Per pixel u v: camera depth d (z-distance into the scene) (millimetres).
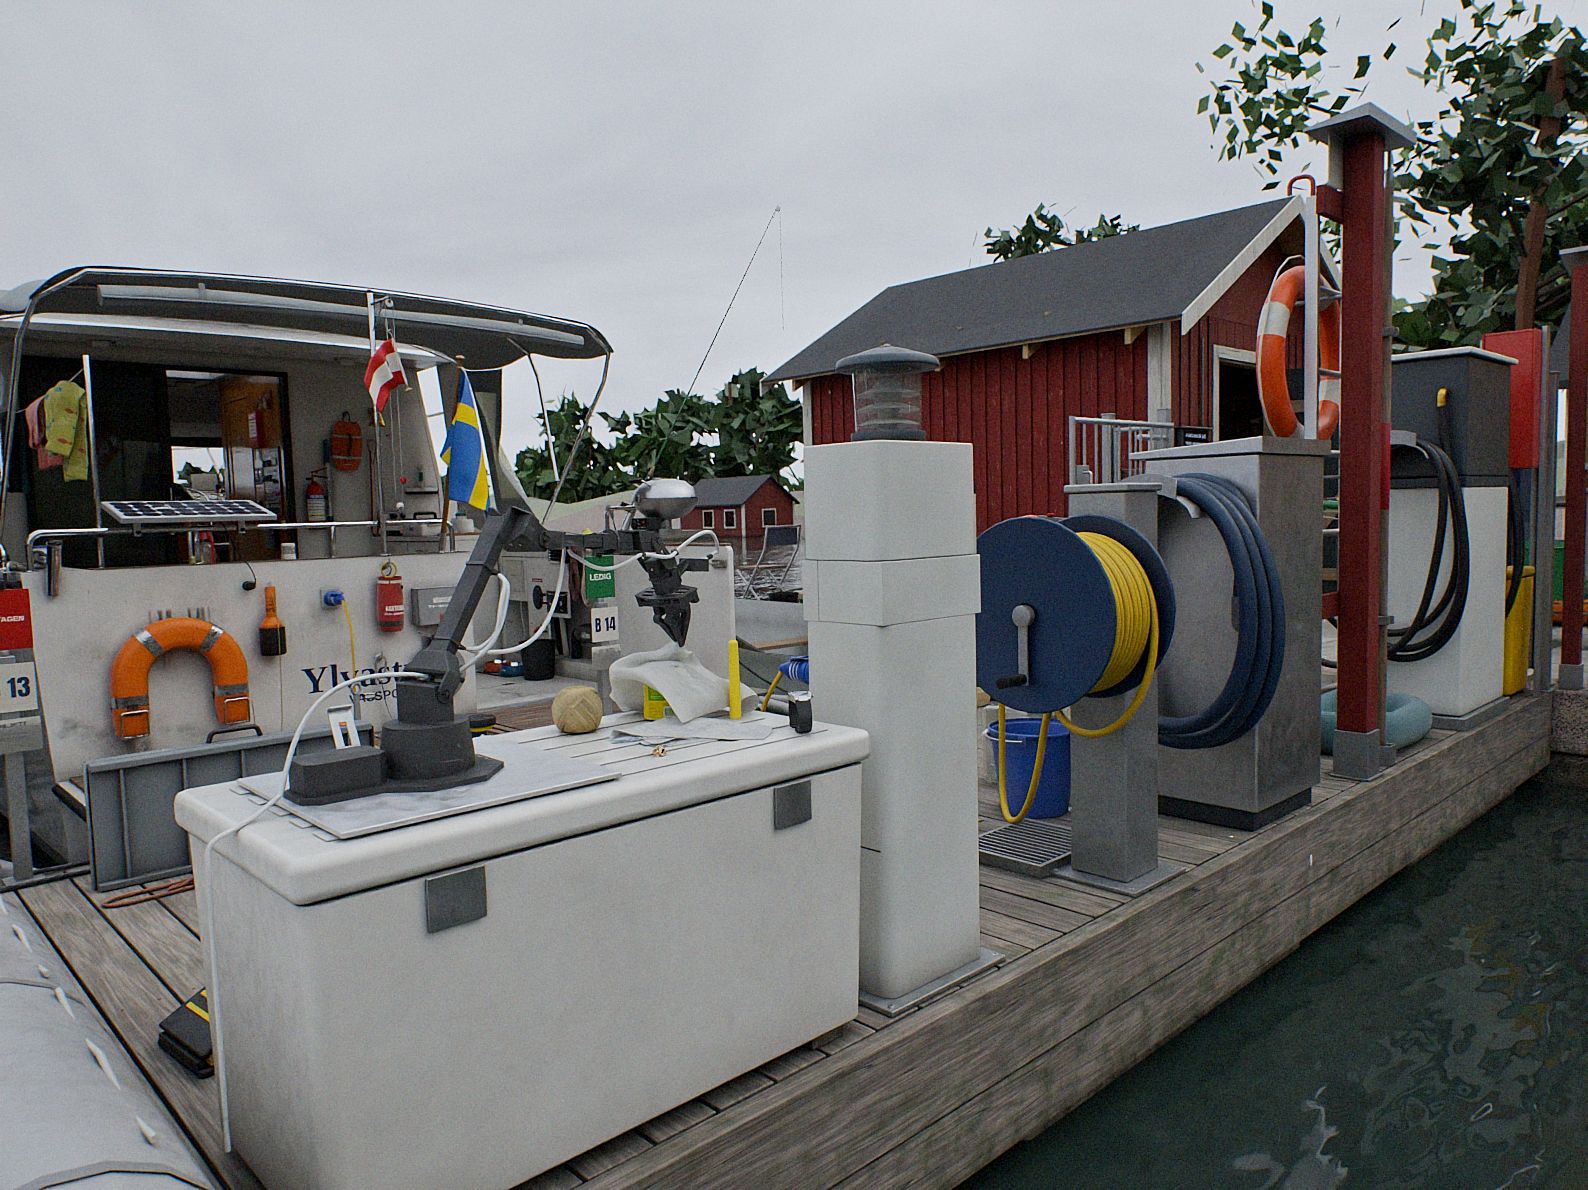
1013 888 2710
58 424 4561
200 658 4518
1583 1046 2748
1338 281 9158
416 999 1383
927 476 2093
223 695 4478
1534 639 5034
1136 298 8026
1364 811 3533
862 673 2068
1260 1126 2436
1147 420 7924
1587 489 5157
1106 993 2453
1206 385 8300
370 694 5002
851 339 10422
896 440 2033
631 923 1609
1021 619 2477
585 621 6627
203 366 6738
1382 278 3579
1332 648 6864
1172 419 7928
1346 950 3368
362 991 1334
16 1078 1227
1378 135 3506
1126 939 2506
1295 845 3157
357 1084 1337
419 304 5585
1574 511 5155
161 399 6556
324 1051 1311
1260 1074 2656
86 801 2866
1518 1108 2479
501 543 1714
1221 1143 2375
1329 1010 2977
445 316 5352
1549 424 5102
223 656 4466
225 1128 1415
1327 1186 2217
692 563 2085
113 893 2858
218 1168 1621
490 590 6976
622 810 1580
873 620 2037
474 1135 1452
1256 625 2835
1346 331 3589
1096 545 2524
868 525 2029
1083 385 8283
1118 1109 2519
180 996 2220
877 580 2023
